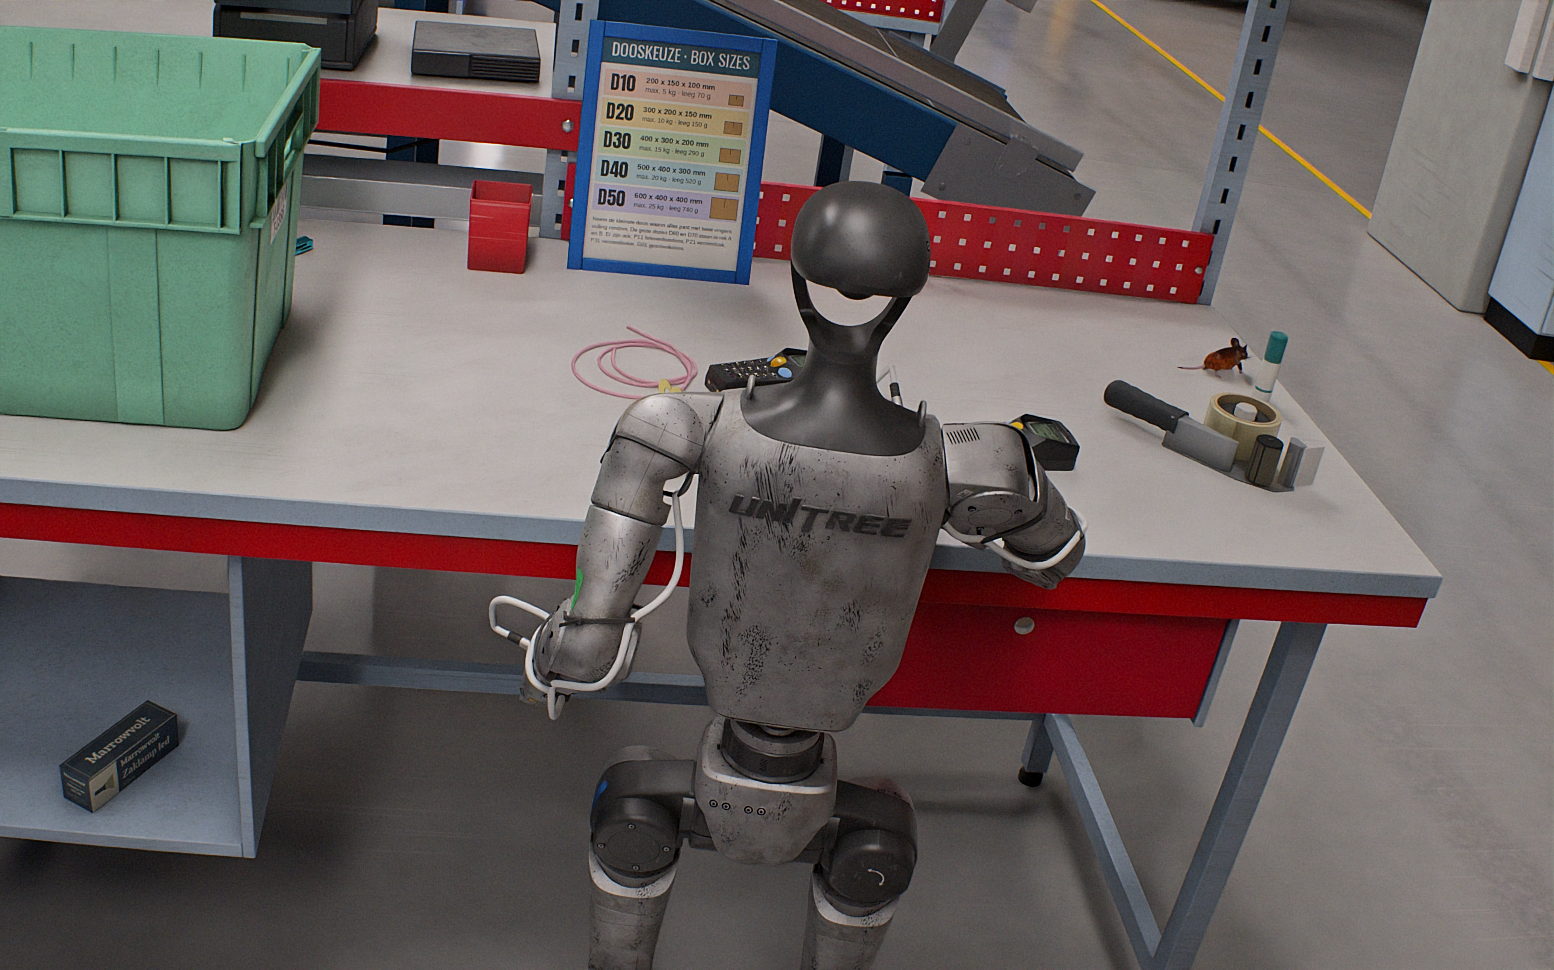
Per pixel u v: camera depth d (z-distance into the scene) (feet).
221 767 6.146
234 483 4.966
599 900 5.217
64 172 4.678
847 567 4.296
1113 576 5.414
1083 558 5.363
